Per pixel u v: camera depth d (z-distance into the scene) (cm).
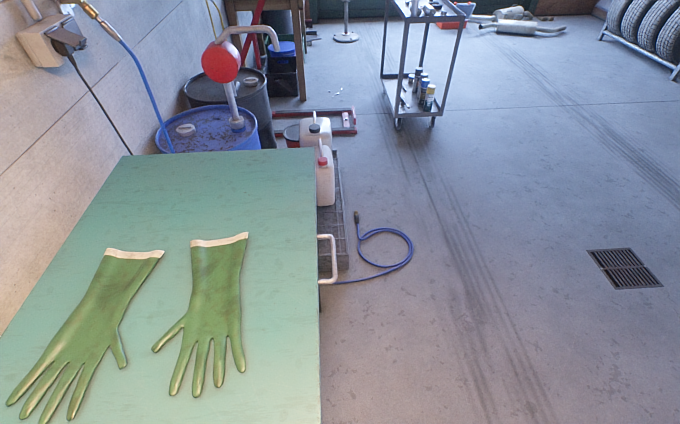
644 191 211.9
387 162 237.3
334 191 179.9
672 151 241.9
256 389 51.1
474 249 180.9
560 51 381.6
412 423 123.7
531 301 158.4
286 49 327.7
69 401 50.3
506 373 135.6
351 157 242.2
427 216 199.0
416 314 154.5
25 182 75.3
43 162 80.4
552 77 333.0
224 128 136.1
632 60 360.4
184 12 171.9
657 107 287.5
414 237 187.6
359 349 143.4
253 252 69.9
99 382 52.1
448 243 184.1
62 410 49.4
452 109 290.0
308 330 57.6
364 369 137.5
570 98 301.2
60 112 86.6
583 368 136.6
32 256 76.1
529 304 157.3
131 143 117.9
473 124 272.0
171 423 48.0
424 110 260.0
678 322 150.0
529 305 156.9
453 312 154.9
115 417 48.7
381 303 158.7
